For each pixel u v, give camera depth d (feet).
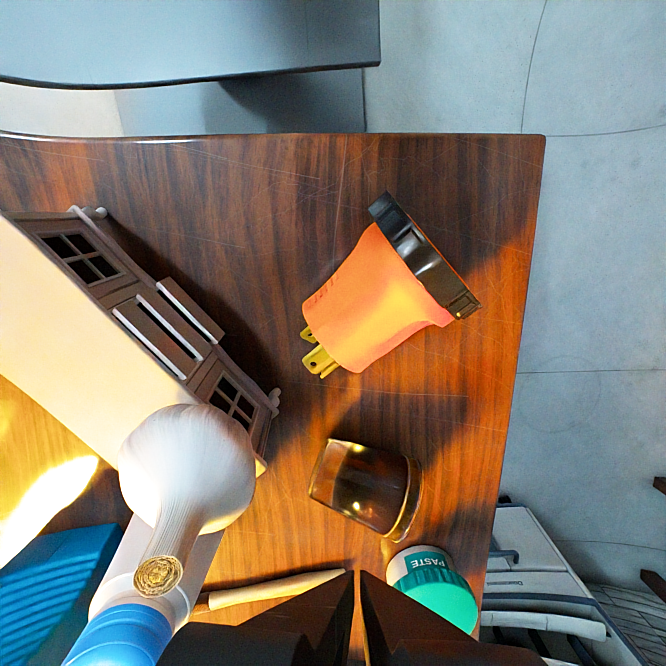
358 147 0.689
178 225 0.719
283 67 1.127
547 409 3.659
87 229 0.624
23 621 0.758
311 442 0.864
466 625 0.873
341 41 1.111
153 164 0.687
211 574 0.968
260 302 0.766
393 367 0.816
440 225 0.732
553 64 2.818
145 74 1.122
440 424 0.859
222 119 2.823
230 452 0.431
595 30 2.785
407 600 0.304
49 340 0.512
